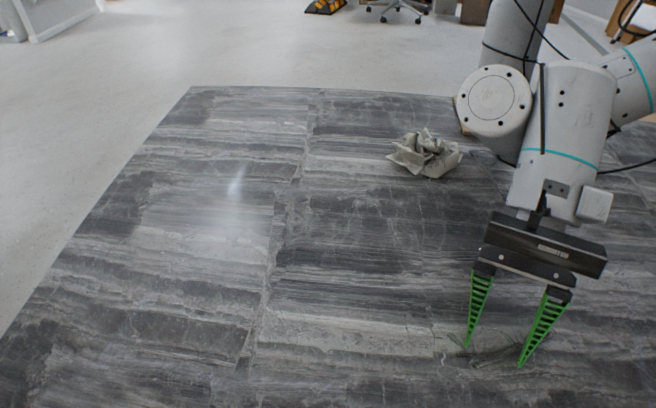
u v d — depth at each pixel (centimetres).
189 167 76.6
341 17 375.6
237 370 45.8
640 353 43.7
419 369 45.2
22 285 139.2
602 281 52.7
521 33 66.9
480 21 358.4
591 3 388.9
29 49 379.8
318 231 62.9
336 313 51.6
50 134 228.3
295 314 51.7
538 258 34.8
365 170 74.1
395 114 89.5
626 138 82.4
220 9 421.7
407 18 373.3
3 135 232.8
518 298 51.8
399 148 74.5
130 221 65.7
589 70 37.1
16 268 145.8
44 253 152.2
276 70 277.7
